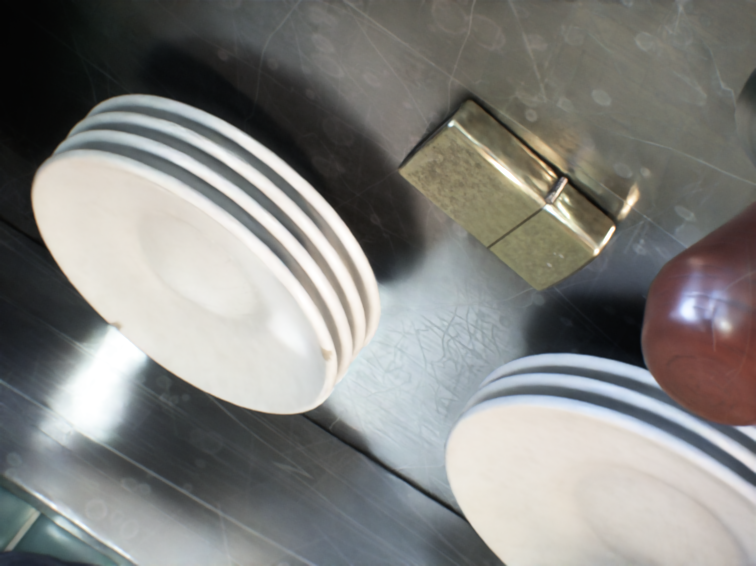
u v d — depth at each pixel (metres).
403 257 0.583
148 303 0.621
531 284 0.528
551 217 0.498
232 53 0.549
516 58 0.477
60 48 0.604
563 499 0.587
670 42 0.439
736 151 0.455
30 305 0.715
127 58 0.585
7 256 0.723
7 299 0.714
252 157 0.558
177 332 0.624
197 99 0.580
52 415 0.694
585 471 0.567
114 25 0.574
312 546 0.685
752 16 0.417
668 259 0.505
